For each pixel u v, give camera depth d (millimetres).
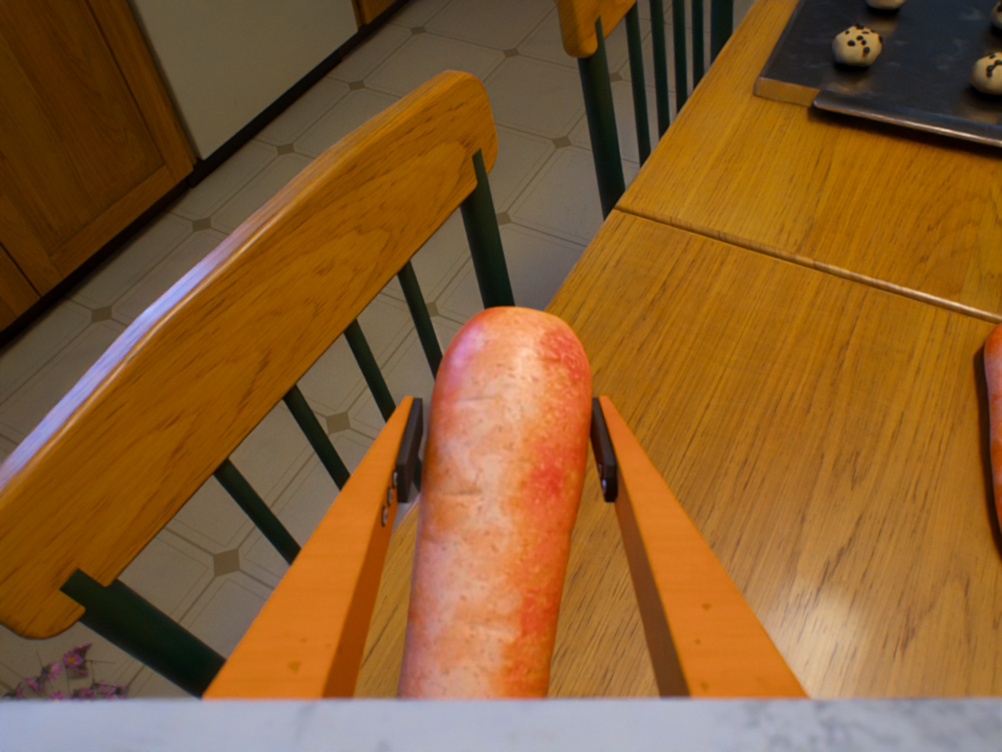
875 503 465
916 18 785
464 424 157
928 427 495
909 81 721
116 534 369
